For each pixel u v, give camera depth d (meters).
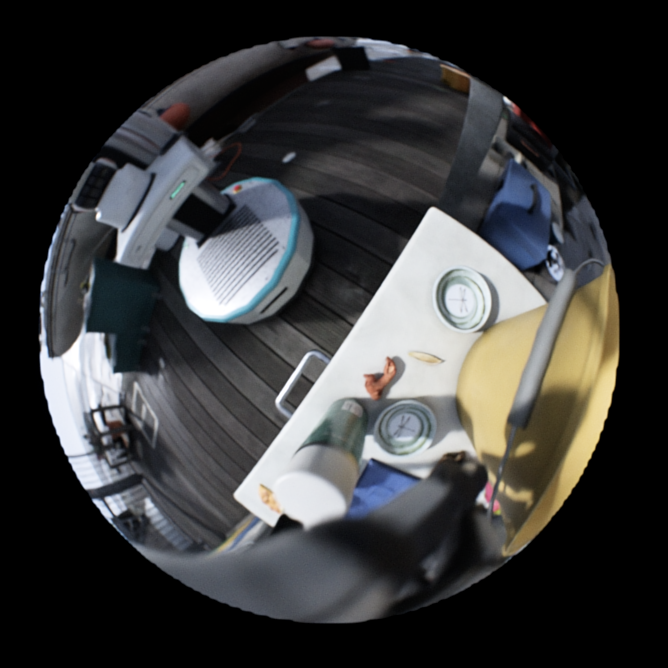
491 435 0.125
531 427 0.072
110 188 0.157
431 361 0.274
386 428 0.279
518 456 0.074
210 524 1.084
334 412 0.240
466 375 0.230
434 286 0.256
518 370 0.113
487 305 0.238
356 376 0.301
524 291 0.235
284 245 0.631
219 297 0.687
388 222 0.808
